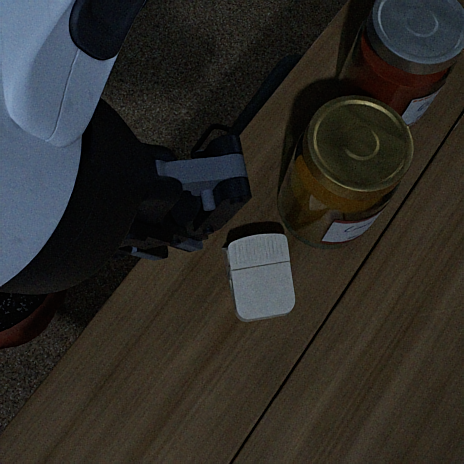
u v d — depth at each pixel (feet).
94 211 0.707
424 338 1.779
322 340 1.753
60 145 0.583
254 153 1.918
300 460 1.648
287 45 5.004
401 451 1.676
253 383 1.700
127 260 4.340
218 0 5.085
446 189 1.934
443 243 1.876
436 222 1.896
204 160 0.885
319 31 5.072
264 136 1.939
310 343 1.769
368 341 1.763
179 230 1.048
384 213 1.891
